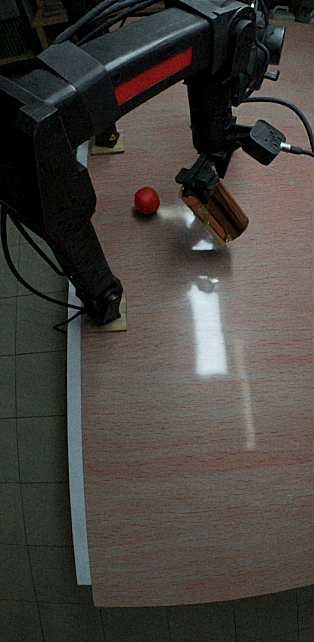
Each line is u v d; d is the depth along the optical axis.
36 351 1.397
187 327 0.588
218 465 0.516
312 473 0.508
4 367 1.373
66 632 1.016
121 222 0.654
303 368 0.564
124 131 0.732
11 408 1.320
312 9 1.711
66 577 1.103
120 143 0.707
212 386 0.556
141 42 0.182
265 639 1.004
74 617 1.042
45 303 1.464
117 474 0.512
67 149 0.178
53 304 1.462
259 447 0.524
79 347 0.580
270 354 0.573
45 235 0.240
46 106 0.151
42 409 1.321
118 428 0.535
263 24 0.332
